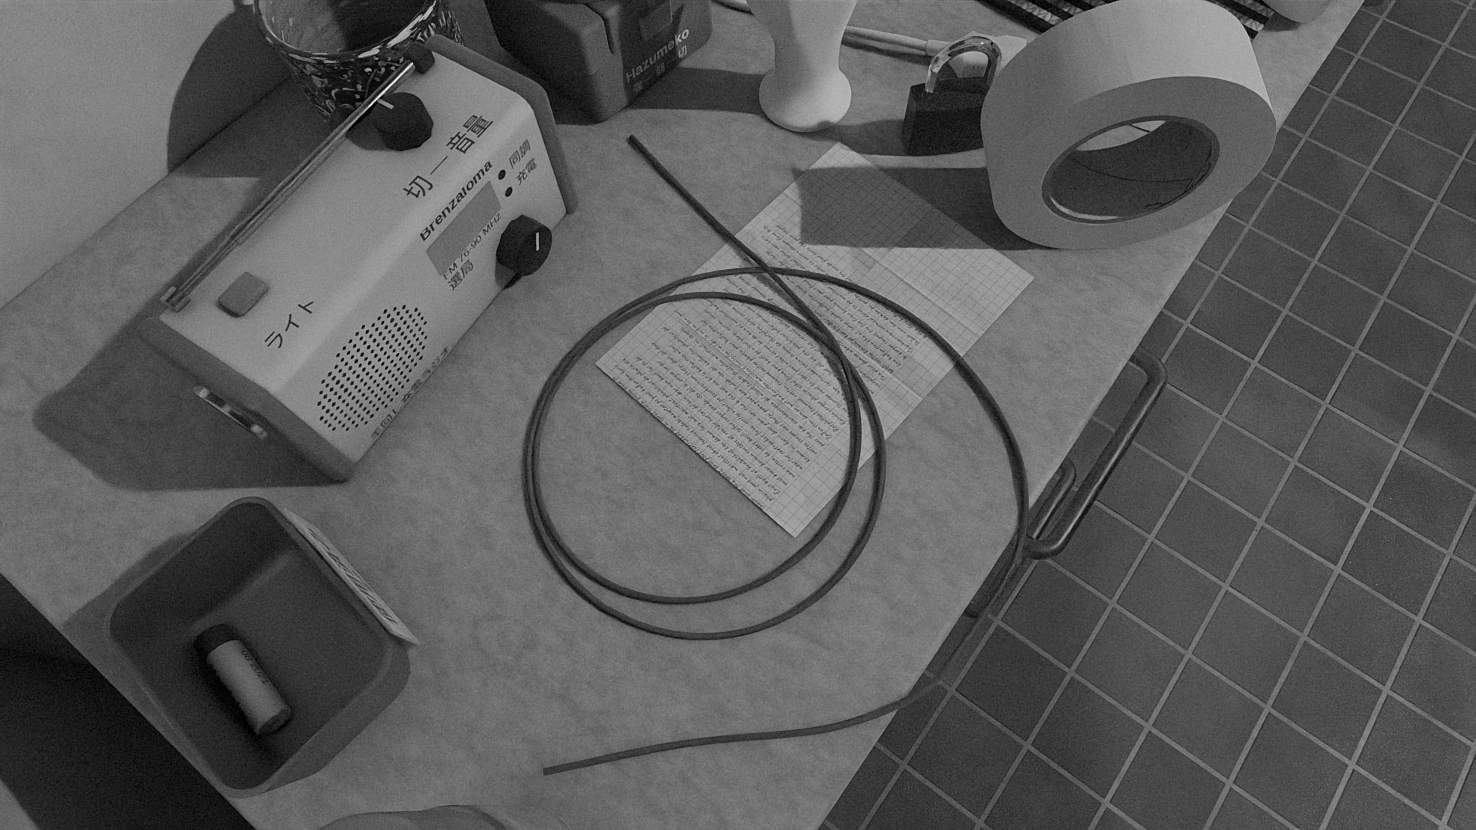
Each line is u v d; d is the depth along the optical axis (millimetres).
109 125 438
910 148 464
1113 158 435
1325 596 1223
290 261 348
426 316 392
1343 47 1612
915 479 399
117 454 409
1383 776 1131
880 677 366
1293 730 1154
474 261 403
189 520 396
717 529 391
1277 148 1524
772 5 415
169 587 351
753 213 457
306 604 378
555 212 442
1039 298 435
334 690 363
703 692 364
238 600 377
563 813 347
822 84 463
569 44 433
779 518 392
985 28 505
